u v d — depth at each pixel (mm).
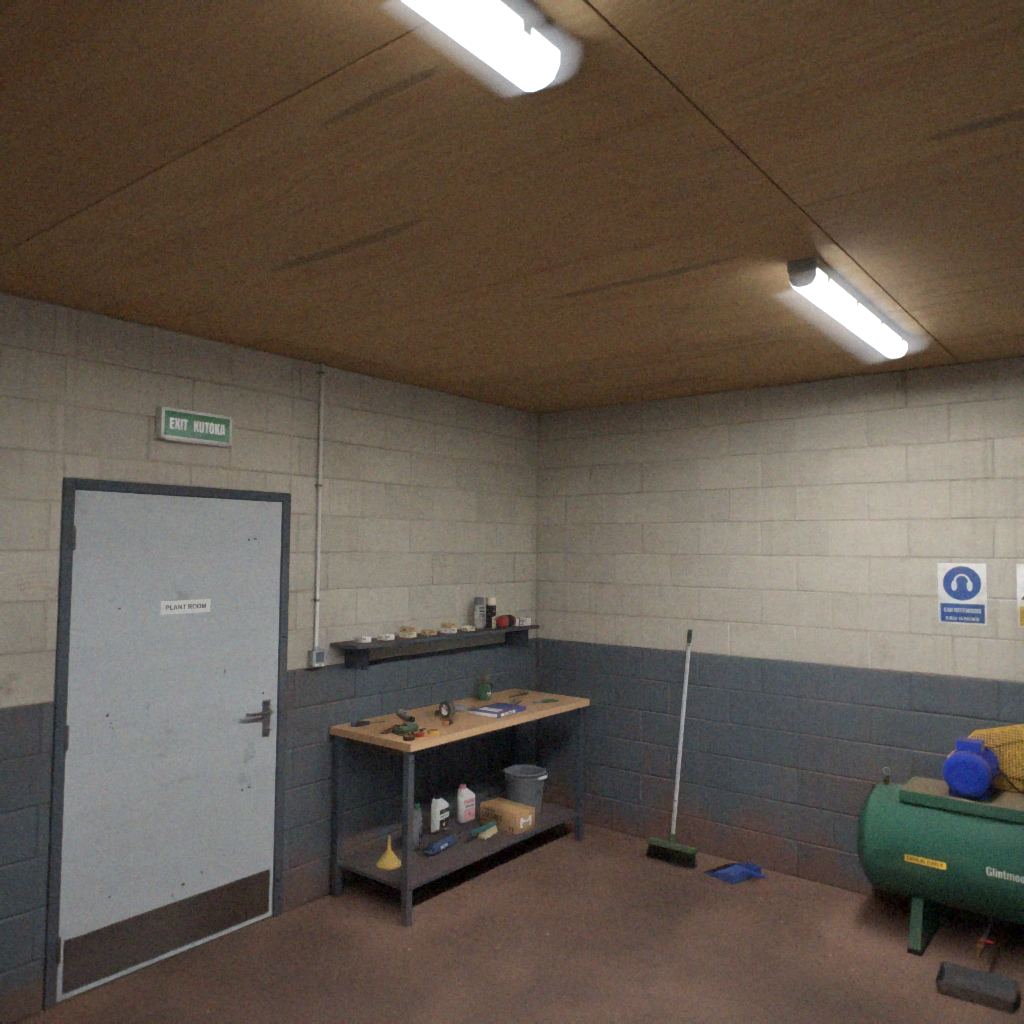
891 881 3784
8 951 3110
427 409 4977
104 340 3451
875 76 1676
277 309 3352
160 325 3611
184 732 3693
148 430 3596
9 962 3112
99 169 2120
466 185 2194
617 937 3848
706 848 4919
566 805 5554
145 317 3487
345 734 4233
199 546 3773
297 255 2731
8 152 2033
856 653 4439
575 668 5560
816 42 1566
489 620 5164
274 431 4108
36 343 3240
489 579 5397
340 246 2646
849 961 3642
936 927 3943
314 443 4300
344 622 4430
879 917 4084
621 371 4454
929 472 4258
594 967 3569
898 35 1542
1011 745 3976
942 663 4178
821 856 4504
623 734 5307
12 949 3121
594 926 3959
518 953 3687
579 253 2689
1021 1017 3214
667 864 4750
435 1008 3240
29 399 3218
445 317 3446
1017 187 2177
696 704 5003
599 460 5519
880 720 4349
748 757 4786
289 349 4027
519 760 5599
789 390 4735
